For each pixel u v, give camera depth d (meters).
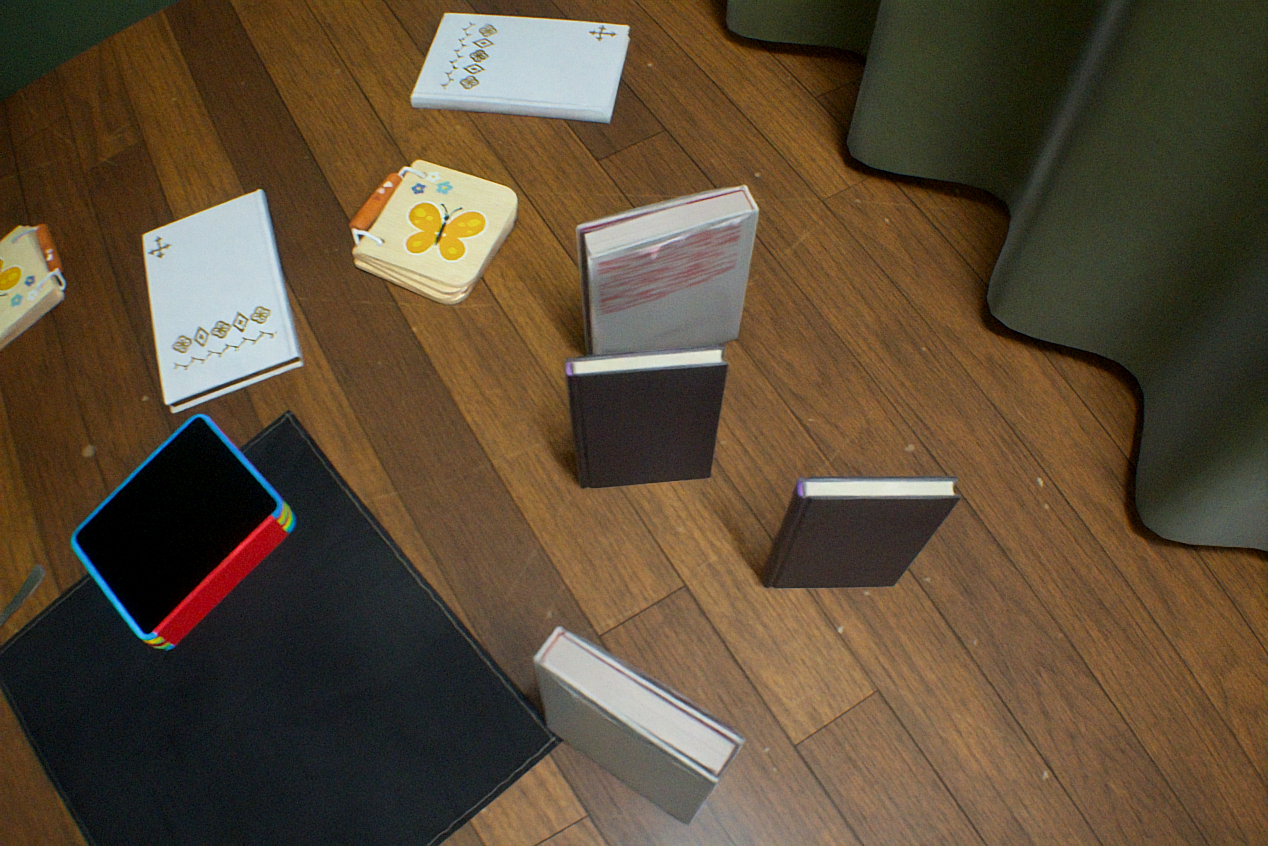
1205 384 0.752
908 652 0.829
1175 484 0.785
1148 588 0.853
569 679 0.621
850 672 0.821
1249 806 0.765
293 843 0.747
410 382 0.925
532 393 0.922
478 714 0.799
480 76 1.063
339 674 0.809
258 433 0.899
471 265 0.948
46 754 0.763
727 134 1.056
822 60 1.109
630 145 1.047
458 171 1.029
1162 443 0.820
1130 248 0.774
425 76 1.063
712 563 0.859
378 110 1.067
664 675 0.818
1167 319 0.828
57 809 0.743
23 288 0.932
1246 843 0.751
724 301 0.878
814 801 0.776
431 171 0.991
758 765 0.788
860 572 0.814
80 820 0.740
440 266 0.946
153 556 0.803
